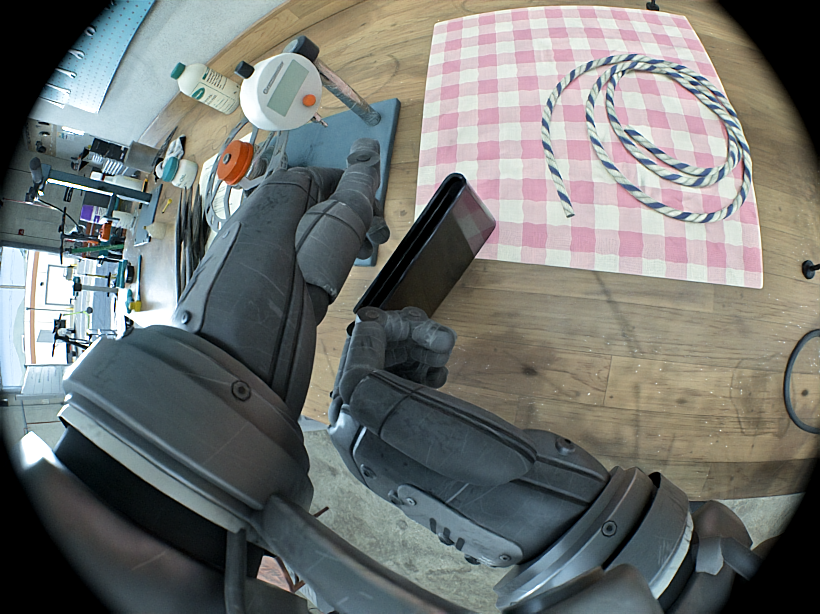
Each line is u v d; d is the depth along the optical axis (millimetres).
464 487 69
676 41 160
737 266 157
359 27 350
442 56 283
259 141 422
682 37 155
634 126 197
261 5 344
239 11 345
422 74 294
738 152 143
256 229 76
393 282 205
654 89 183
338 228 88
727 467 147
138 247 732
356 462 88
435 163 281
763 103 120
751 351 148
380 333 105
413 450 74
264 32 409
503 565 67
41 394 945
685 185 176
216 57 453
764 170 135
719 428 157
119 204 4739
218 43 424
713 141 160
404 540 1245
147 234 657
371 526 1329
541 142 237
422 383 147
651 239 195
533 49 237
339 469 1422
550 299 233
